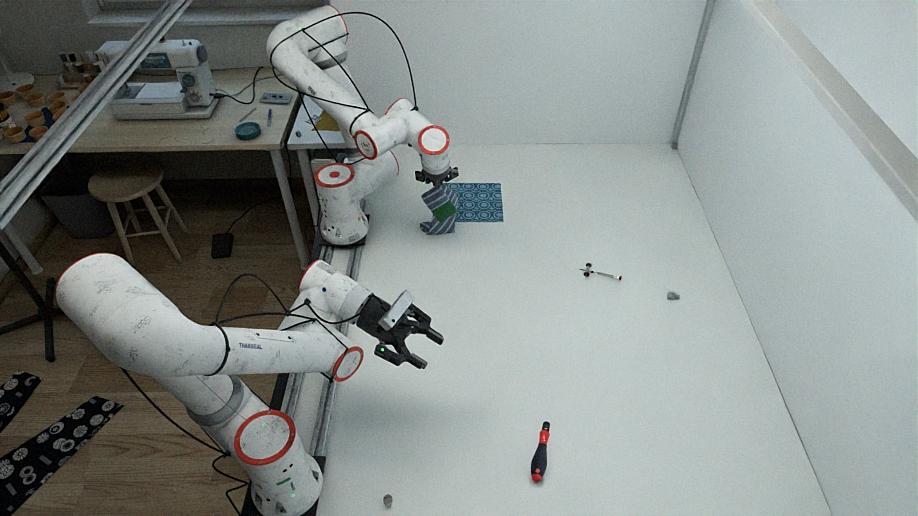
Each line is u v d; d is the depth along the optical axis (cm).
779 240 153.0
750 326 167.6
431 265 185.4
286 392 149.5
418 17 198.7
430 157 152.7
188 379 107.8
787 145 148.9
